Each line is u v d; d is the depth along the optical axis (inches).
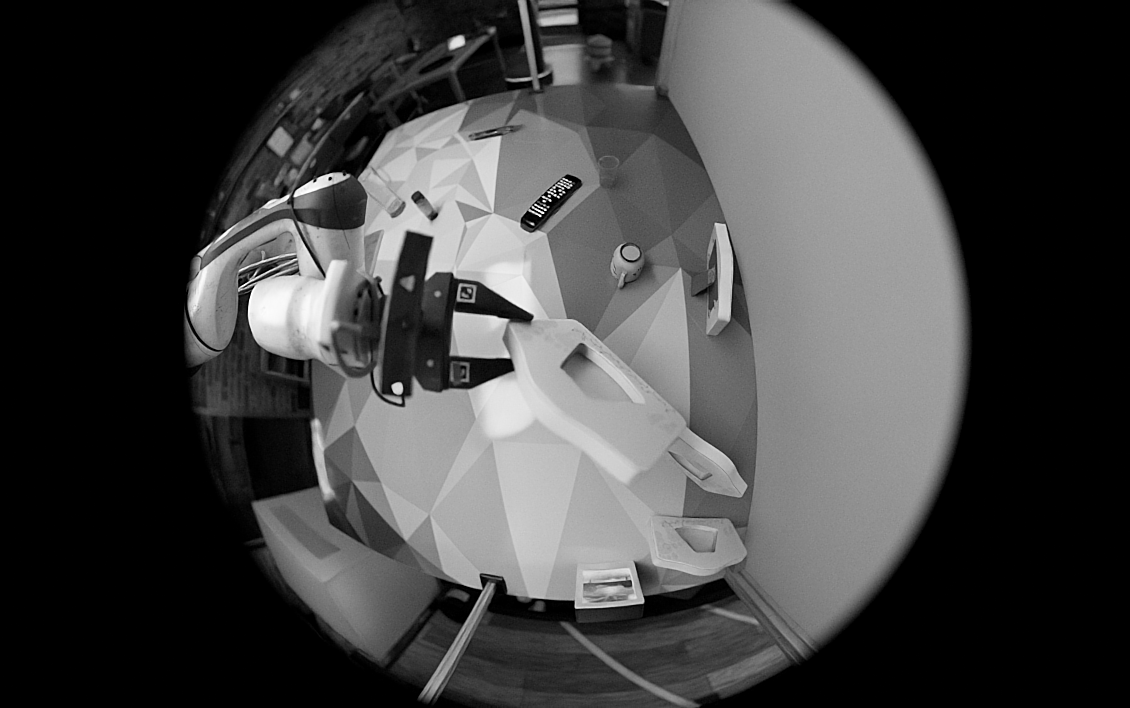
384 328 5.47
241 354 24.20
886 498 3.60
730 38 8.52
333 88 29.43
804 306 12.39
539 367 8.78
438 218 22.62
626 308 20.01
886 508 3.30
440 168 24.31
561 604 40.27
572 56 82.22
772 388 16.07
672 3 10.08
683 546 13.04
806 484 10.40
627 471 6.90
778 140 10.71
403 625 18.68
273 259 8.07
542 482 17.70
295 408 44.87
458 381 8.73
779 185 12.46
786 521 11.13
